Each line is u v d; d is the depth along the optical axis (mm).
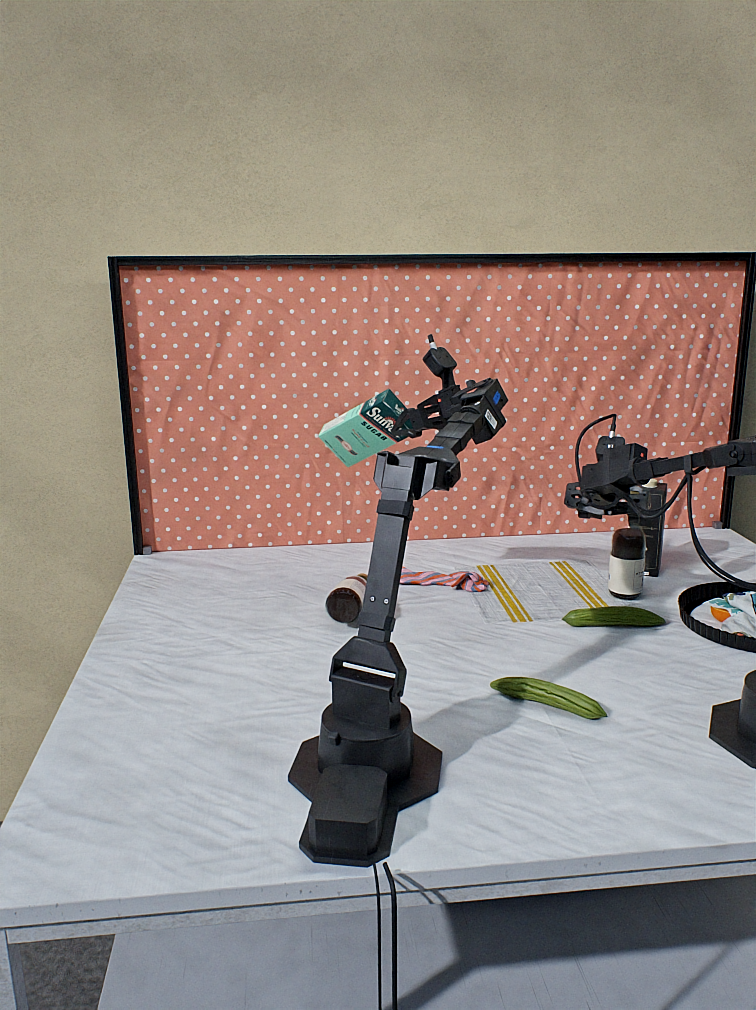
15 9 1829
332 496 2093
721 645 1553
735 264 2059
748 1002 1483
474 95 1973
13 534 2130
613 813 1084
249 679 1439
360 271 1959
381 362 2020
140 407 1982
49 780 1162
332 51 1916
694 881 1772
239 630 1631
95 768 1189
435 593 1806
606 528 2203
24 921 941
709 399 2143
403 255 1942
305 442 2050
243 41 1892
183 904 959
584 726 1287
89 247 1971
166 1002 1492
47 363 2030
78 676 1454
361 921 1671
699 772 1169
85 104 1891
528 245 2077
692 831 1049
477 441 1392
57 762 1204
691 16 1978
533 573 1914
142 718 1319
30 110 1883
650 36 1980
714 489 2210
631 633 1606
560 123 2009
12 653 2212
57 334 2015
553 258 1988
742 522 2337
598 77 1991
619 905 1708
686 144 2053
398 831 1053
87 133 1907
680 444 2166
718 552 2045
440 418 1501
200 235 1990
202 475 2041
